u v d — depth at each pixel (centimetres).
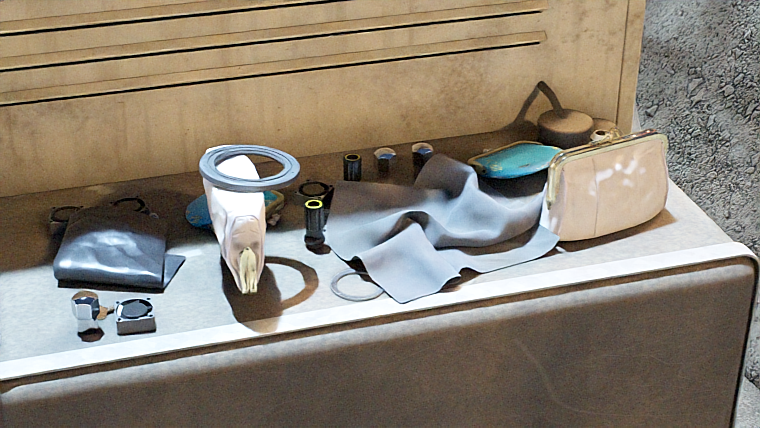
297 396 116.4
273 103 140.1
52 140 134.9
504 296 119.8
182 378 112.1
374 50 140.4
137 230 125.0
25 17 127.9
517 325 119.9
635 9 147.6
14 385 108.6
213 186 115.2
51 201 133.5
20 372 108.8
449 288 120.4
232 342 113.5
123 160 138.3
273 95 139.7
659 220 131.1
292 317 115.8
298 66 138.0
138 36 132.2
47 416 109.8
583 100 151.4
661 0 296.7
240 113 139.6
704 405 132.0
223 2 132.7
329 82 140.9
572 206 125.3
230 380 113.5
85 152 136.6
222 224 112.5
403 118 145.7
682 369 128.7
